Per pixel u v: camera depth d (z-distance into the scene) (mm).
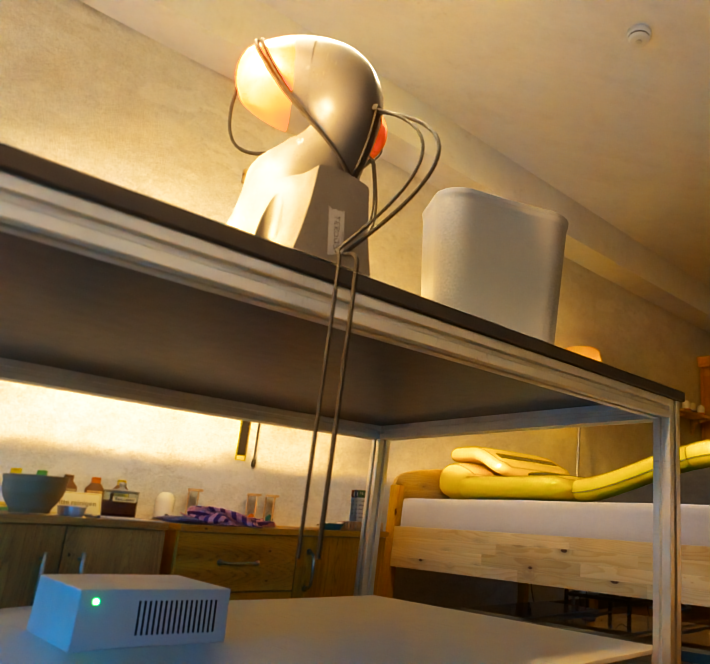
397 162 3396
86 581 1276
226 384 1793
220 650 1251
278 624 1603
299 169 1013
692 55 2898
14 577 1717
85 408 2227
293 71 1054
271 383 1746
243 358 1474
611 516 2240
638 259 4754
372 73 1120
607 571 2170
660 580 1585
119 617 1195
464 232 1474
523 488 2593
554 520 2395
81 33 2357
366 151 1088
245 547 2206
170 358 1513
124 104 2442
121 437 2304
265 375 1646
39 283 1029
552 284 1554
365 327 1001
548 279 1547
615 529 2219
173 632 1263
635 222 4488
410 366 1469
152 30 2501
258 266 880
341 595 2453
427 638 1540
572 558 2273
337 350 1358
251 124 2842
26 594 1731
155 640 1236
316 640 1433
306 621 1679
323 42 1084
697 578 1964
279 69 1051
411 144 3226
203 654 1202
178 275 829
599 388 1445
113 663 1075
